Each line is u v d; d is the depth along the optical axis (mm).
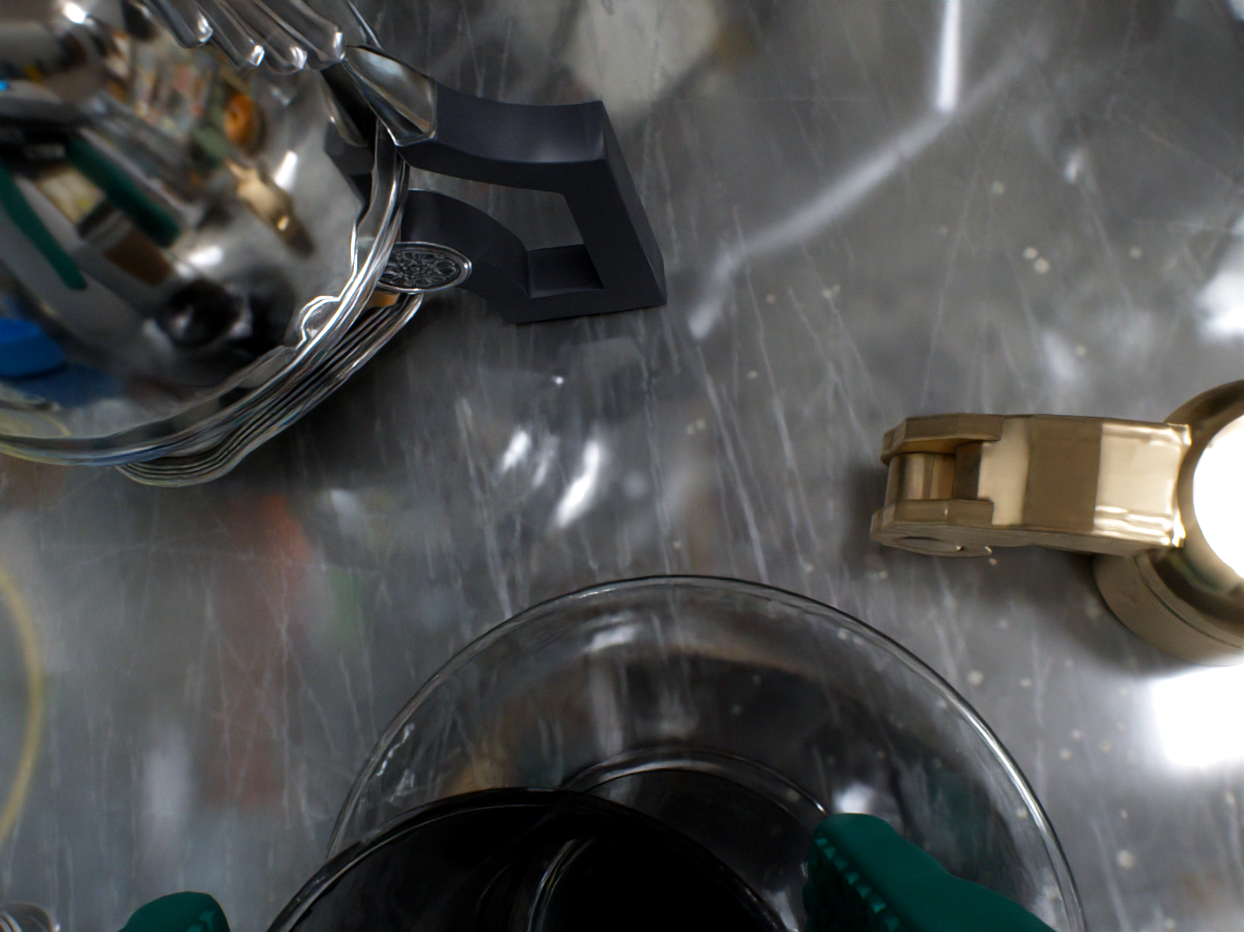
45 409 128
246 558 199
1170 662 164
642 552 184
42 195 107
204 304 123
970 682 169
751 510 182
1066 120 188
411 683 187
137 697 196
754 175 198
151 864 188
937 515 146
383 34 222
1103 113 187
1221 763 159
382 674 188
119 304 118
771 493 182
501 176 149
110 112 108
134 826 190
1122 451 138
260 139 120
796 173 196
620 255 174
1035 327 180
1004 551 172
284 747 188
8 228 108
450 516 193
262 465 203
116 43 107
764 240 194
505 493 192
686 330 193
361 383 203
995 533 145
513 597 187
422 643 188
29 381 122
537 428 194
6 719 200
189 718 193
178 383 131
